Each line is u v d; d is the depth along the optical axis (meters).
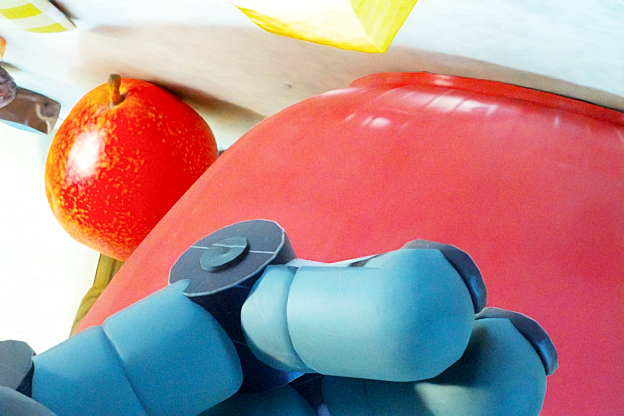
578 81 0.312
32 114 0.630
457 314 0.120
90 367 0.129
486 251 0.284
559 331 0.274
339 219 0.299
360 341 0.121
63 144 0.486
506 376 0.127
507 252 0.284
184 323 0.130
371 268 0.122
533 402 0.129
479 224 0.289
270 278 0.129
